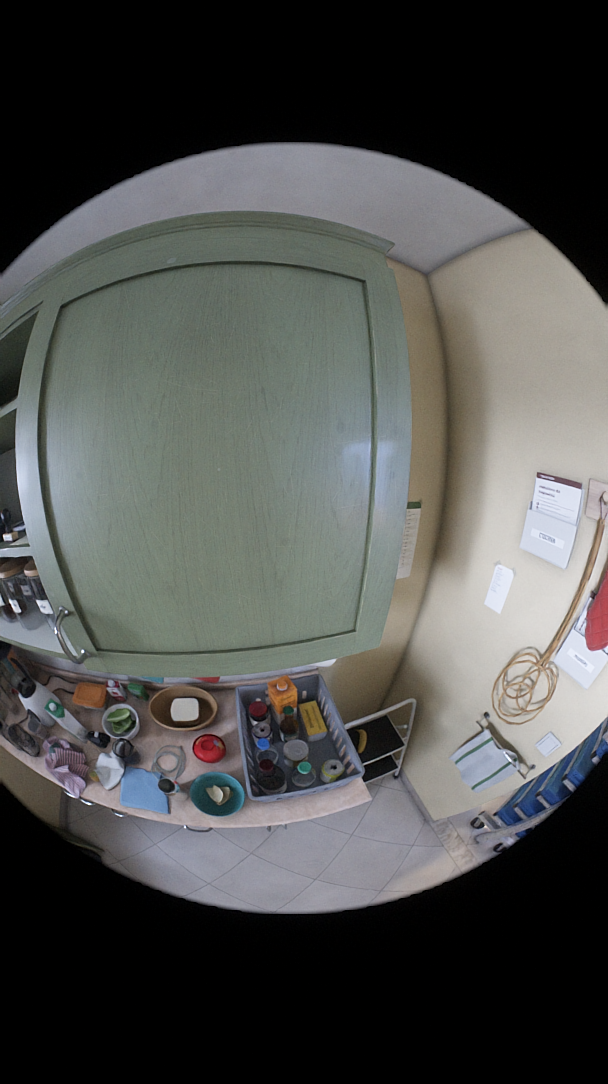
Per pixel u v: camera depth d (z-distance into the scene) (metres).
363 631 0.381
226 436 0.250
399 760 0.818
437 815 0.374
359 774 0.352
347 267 0.191
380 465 0.294
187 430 0.237
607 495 0.146
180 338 0.198
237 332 0.212
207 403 0.233
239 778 0.433
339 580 0.343
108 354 0.177
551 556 0.337
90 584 0.256
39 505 0.197
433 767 0.602
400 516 0.326
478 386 0.512
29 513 0.194
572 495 0.273
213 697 0.685
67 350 0.151
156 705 0.625
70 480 0.212
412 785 0.678
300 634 0.359
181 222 0.104
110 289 0.134
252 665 0.350
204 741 0.496
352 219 0.256
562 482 0.300
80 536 0.235
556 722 0.172
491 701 0.463
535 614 0.388
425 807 0.488
